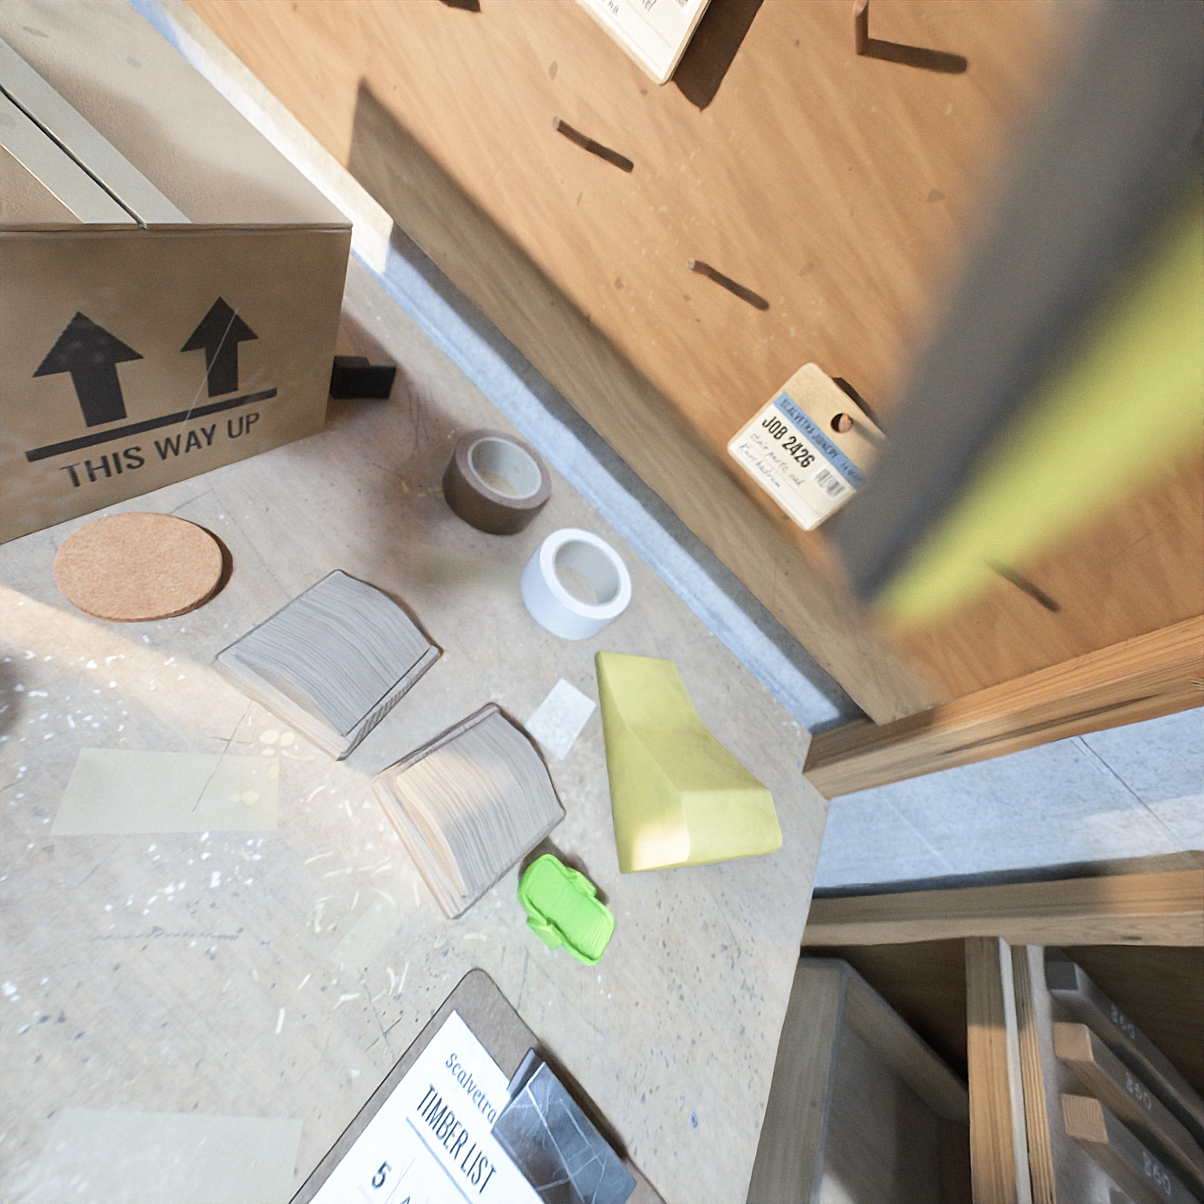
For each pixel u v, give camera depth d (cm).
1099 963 58.7
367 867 32.8
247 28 52.6
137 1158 22.9
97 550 32.8
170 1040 25.1
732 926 44.6
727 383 45.4
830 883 79.6
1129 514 35.7
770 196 37.2
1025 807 56.2
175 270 27.6
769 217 37.9
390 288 66.2
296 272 33.5
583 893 37.0
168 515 36.0
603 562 54.1
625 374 50.0
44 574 31.8
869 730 55.7
